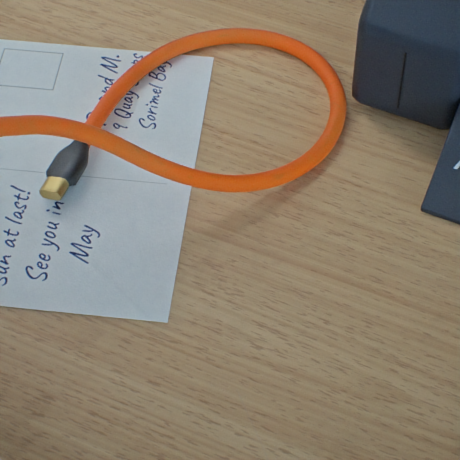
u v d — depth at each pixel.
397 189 0.516
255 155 0.527
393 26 0.500
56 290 0.482
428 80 0.509
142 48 0.568
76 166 0.507
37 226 0.502
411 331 0.472
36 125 0.443
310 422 0.447
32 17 0.581
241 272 0.489
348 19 0.580
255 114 0.542
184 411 0.450
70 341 0.468
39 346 0.467
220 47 0.568
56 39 0.571
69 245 0.496
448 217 0.503
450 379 0.459
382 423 0.447
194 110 0.543
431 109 0.521
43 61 0.561
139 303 0.479
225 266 0.491
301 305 0.479
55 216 0.505
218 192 0.514
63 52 0.565
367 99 0.534
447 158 0.507
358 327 0.473
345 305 0.479
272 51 0.567
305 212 0.508
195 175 0.487
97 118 0.526
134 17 0.581
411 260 0.493
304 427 0.446
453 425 0.447
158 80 0.554
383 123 0.539
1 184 0.516
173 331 0.471
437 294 0.483
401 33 0.499
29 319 0.475
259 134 0.535
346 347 0.467
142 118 0.540
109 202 0.510
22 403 0.452
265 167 0.523
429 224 0.504
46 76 0.555
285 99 0.548
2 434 0.444
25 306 0.477
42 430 0.445
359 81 0.528
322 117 0.541
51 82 0.553
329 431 0.445
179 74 0.556
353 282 0.486
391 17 0.500
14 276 0.486
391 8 0.500
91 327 0.472
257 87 0.552
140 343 0.468
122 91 0.540
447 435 0.444
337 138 0.527
